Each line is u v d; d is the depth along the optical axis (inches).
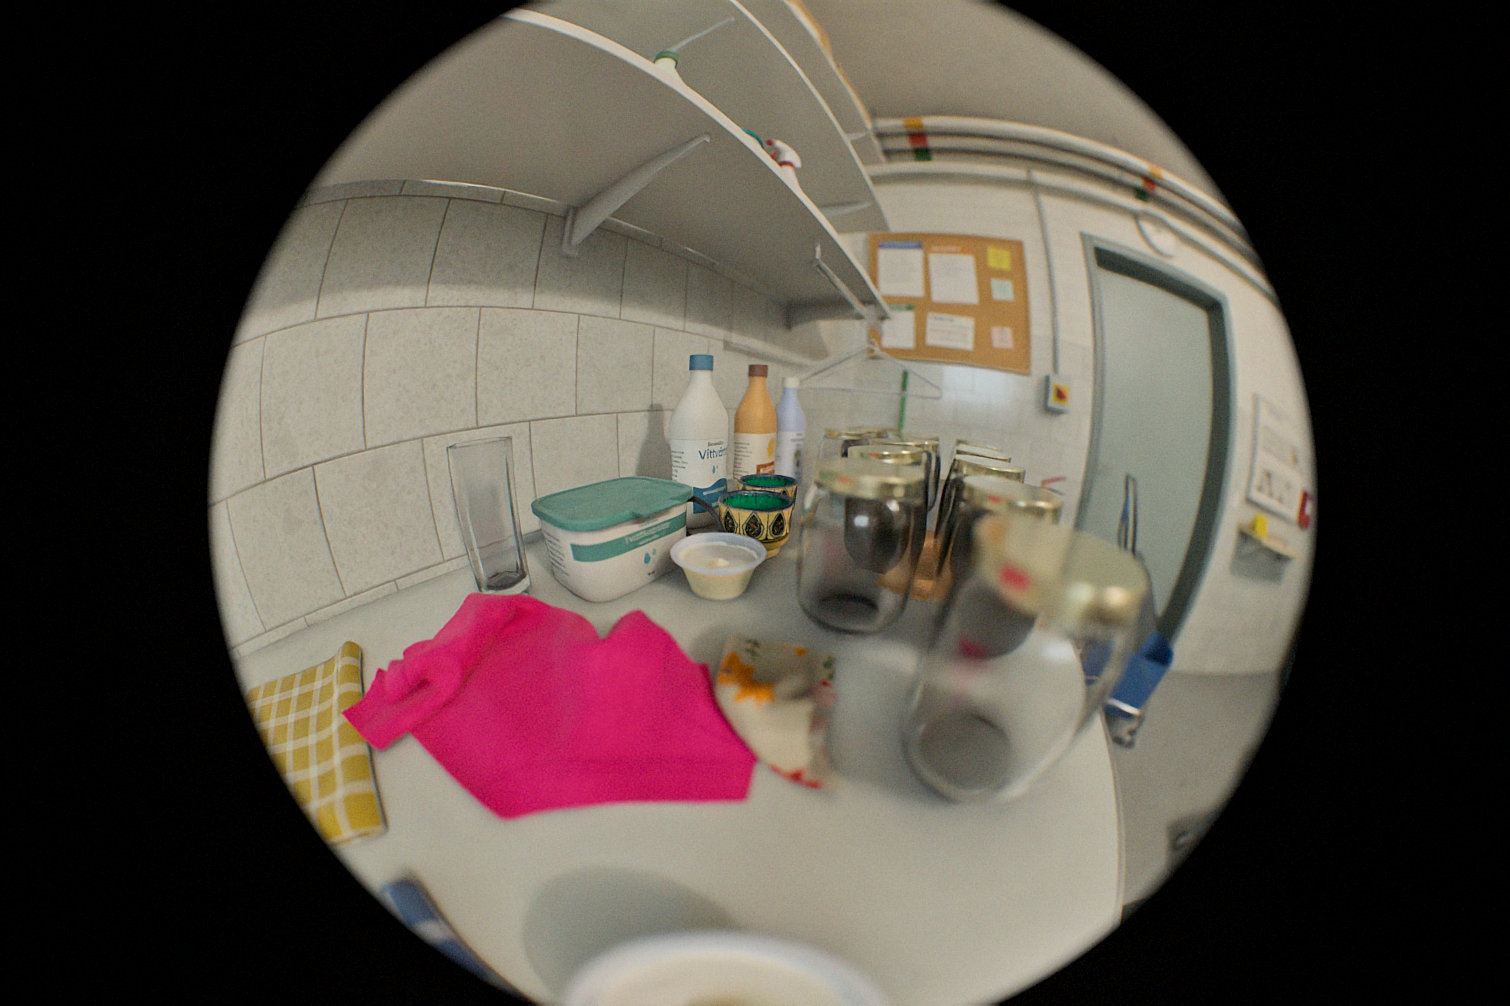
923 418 55.41
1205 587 25.34
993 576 4.04
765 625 11.01
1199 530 28.69
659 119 6.69
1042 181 28.07
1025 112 14.82
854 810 4.68
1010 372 45.26
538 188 9.26
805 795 5.13
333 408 5.40
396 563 9.13
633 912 2.30
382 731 3.12
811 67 13.27
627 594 12.25
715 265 23.96
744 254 21.49
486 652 7.18
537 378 14.60
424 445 10.00
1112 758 3.61
